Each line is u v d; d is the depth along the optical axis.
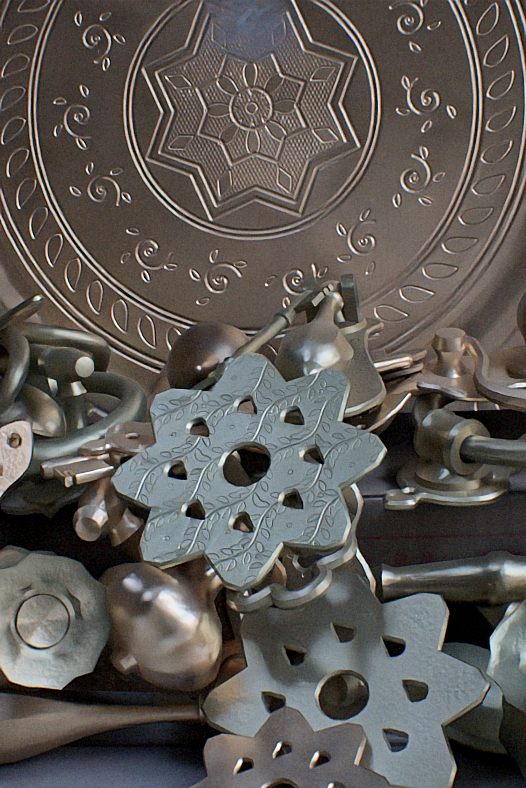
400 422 0.870
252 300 0.939
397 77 0.918
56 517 0.811
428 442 0.784
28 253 0.957
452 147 0.917
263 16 0.927
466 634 0.812
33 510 0.794
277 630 0.753
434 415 0.789
